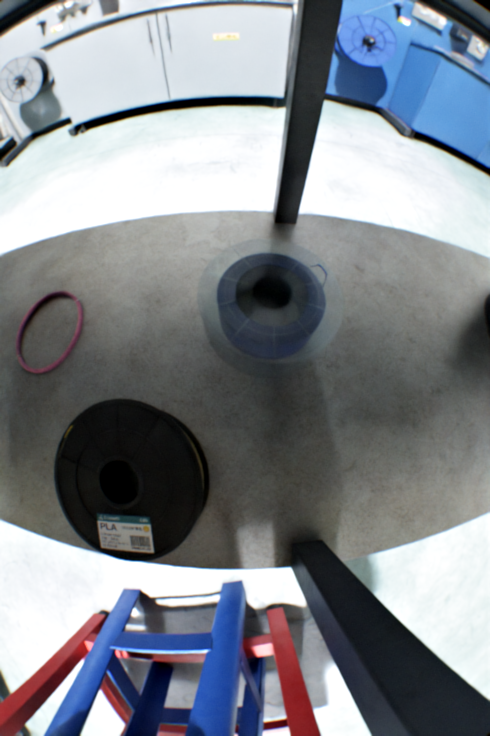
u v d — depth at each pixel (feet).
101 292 1.320
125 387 1.165
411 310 1.285
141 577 1.431
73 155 3.056
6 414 1.117
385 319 1.264
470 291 1.351
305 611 1.345
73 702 0.300
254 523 0.995
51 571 1.382
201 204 2.387
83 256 1.410
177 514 0.815
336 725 0.772
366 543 0.947
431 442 1.073
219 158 2.696
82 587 1.365
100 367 1.193
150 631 1.277
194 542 0.968
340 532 0.971
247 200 2.401
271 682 1.102
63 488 0.826
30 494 0.998
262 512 1.008
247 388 1.162
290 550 0.955
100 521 0.791
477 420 1.093
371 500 1.008
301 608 1.356
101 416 0.912
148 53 1.995
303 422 1.117
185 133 3.006
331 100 3.888
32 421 1.110
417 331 1.247
